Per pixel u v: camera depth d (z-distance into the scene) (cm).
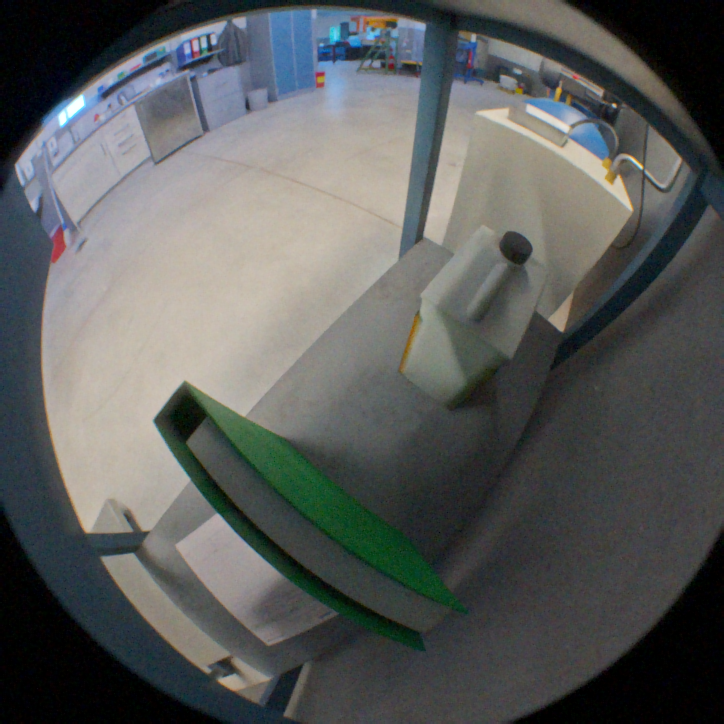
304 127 153.2
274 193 110.3
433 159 46.0
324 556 15.0
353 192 109.1
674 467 11.0
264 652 25.1
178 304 83.9
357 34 481.3
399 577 13.8
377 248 93.6
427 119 37.4
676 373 17.2
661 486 11.7
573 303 83.5
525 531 32.8
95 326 80.4
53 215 90.2
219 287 86.6
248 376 73.3
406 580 13.8
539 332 57.8
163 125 125.6
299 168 120.7
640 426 21.6
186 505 40.1
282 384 51.9
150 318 81.5
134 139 111.7
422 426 49.0
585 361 51.9
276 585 34.7
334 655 33.6
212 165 133.0
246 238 96.8
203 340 77.9
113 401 67.0
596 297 61.9
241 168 125.7
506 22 9.5
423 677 14.4
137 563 36.5
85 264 101.5
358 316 58.4
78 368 71.1
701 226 10.9
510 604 20.1
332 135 142.5
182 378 72.3
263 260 91.4
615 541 13.6
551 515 29.8
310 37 145.1
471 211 66.2
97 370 71.5
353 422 49.2
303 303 83.5
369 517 33.7
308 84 214.2
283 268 89.6
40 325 5.3
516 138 40.3
